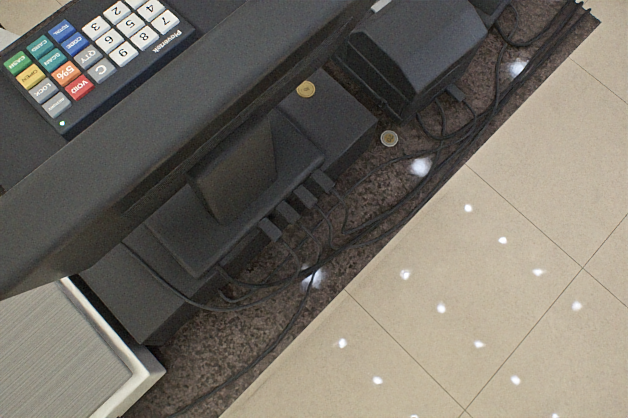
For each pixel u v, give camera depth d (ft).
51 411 1.834
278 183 2.028
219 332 2.272
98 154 0.916
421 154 2.531
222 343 2.259
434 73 2.237
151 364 2.060
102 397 1.853
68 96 2.099
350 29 1.581
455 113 2.630
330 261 2.383
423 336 5.164
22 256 0.874
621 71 6.153
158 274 1.998
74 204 0.901
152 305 1.963
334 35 1.152
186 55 0.971
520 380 5.069
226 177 1.575
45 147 2.138
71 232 0.902
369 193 2.487
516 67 2.722
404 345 5.132
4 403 1.837
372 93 2.558
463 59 2.364
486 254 5.435
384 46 2.203
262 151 1.651
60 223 0.893
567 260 5.444
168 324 2.025
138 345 2.125
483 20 2.727
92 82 2.118
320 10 1.042
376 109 2.622
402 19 2.246
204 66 0.975
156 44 2.174
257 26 1.007
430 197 2.491
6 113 2.178
